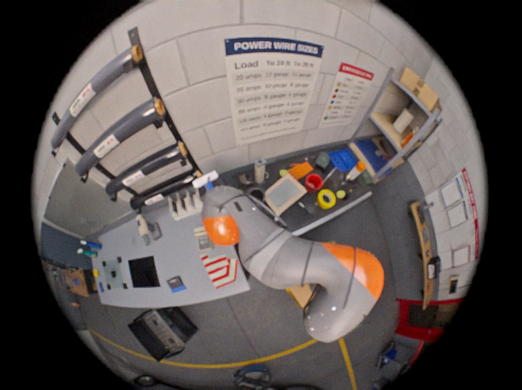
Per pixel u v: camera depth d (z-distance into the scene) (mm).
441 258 511
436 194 696
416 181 1015
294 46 307
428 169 782
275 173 963
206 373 787
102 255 704
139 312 1137
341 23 169
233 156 815
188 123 495
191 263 790
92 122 200
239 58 321
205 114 495
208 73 340
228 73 365
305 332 1210
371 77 458
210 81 372
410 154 1012
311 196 900
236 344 1134
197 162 731
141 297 635
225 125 592
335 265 214
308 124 778
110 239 784
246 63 347
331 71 439
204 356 978
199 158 711
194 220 905
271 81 449
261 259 262
